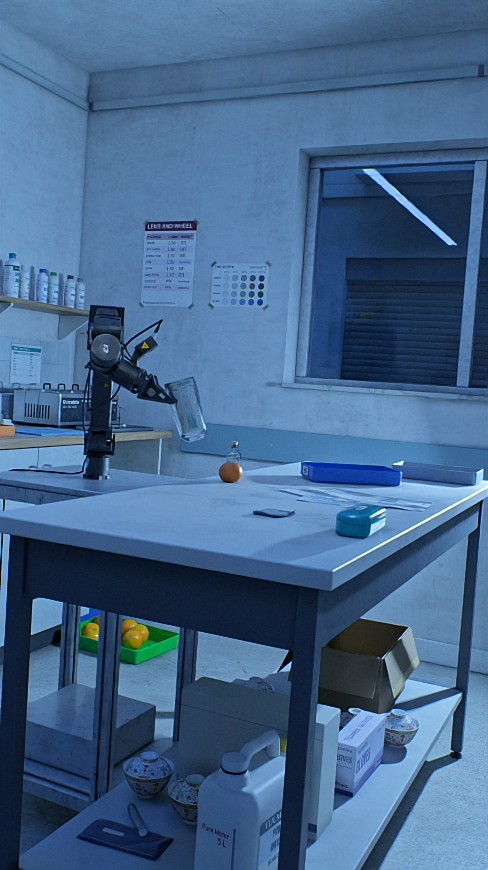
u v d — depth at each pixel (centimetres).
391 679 232.9
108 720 197.2
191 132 406.3
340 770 193.6
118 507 166.0
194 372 409.1
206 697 183.1
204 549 131.3
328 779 176.7
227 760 146.4
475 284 364.9
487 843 218.9
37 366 411.3
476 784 251.7
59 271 422.0
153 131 415.2
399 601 368.7
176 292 412.0
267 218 390.5
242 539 141.4
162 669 331.7
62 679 250.4
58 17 365.0
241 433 397.4
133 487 208.4
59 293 423.5
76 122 423.9
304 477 242.3
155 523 151.0
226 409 402.2
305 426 385.3
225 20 356.5
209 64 401.2
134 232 421.5
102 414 215.6
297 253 391.7
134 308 422.7
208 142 402.5
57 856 161.5
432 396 357.7
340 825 180.0
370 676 229.7
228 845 144.9
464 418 354.7
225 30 366.8
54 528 143.3
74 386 439.6
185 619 137.1
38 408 372.8
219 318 402.5
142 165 418.4
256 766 153.9
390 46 363.8
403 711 223.3
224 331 401.6
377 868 204.0
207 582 135.2
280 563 125.7
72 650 249.5
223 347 402.0
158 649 346.7
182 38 378.6
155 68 413.8
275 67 386.8
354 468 249.3
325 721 172.9
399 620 369.0
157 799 185.7
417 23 346.8
